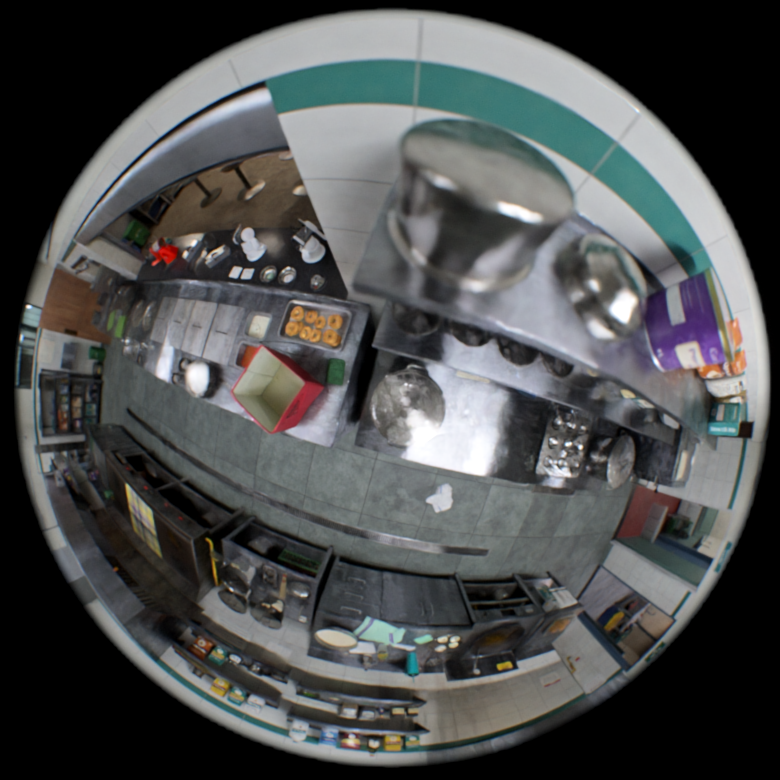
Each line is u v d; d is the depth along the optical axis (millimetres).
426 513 2002
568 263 262
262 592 1351
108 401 2047
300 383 1125
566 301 281
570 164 177
